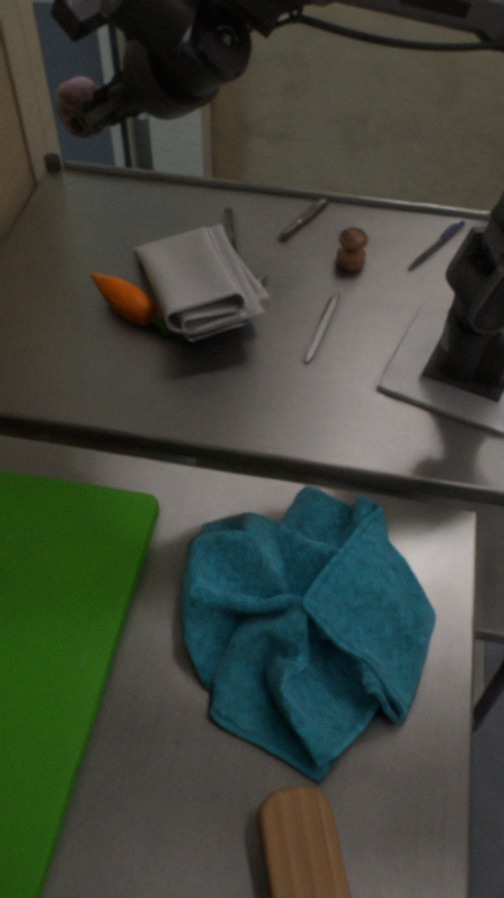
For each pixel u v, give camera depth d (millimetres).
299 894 596
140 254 1130
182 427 981
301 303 1117
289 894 596
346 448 964
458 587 808
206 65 635
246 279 1060
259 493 875
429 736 718
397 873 651
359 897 640
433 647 769
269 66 2394
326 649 761
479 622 1200
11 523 824
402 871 652
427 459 956
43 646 744
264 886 644
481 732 1622
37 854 638
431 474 942
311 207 1229
